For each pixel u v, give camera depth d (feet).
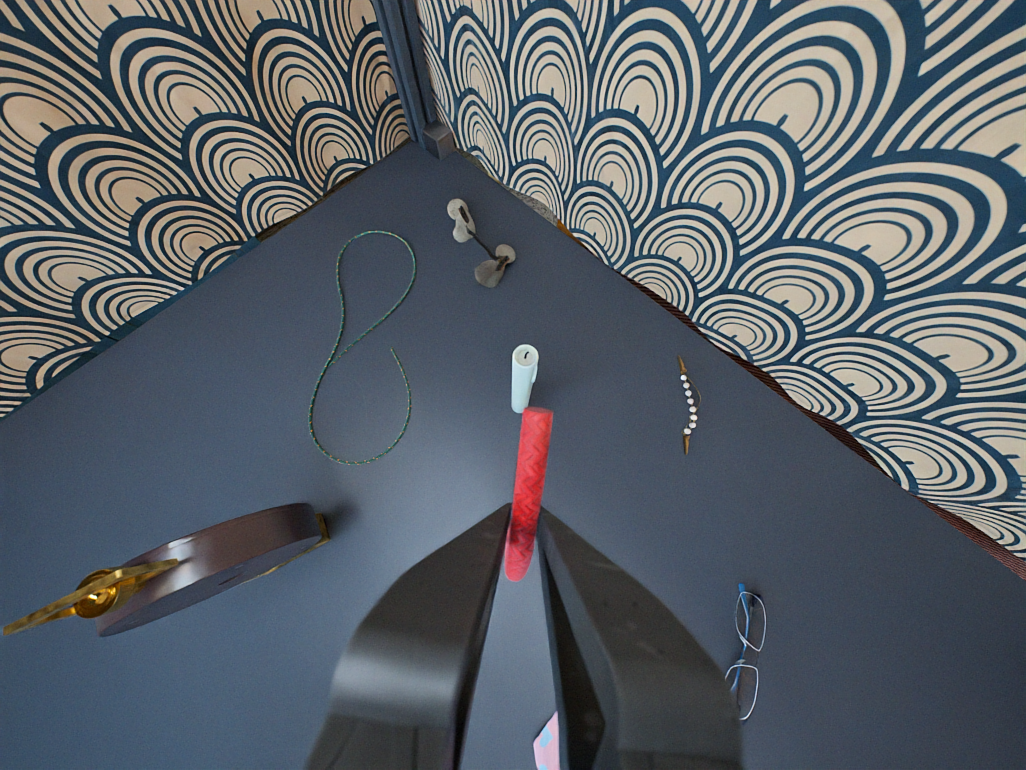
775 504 1.336
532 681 1.157
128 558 1.265
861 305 1.043
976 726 1.126
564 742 0.242
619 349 1.536
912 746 1.109
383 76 1.624
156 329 1.553
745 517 1.321
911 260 0.881
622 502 1.335
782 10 0.735
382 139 1.813
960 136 0.677
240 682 1.151
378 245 1.702
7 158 1.021
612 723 0.165
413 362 1.511
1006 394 0.954
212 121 1.300
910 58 0.671
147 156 1.247
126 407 1.441
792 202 0.980
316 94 1.486
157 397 1.455
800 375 1.381
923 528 1.312
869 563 1.274
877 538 1.300
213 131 1.325
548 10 1.096
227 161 1.425
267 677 1.156
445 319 1.577
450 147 1.857
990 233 0.758
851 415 1.358
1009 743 1.113
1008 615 1.224
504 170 1.750
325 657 1.174
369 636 0.174
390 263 1.670
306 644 1.186
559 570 0.287
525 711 1.131
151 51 1.087
